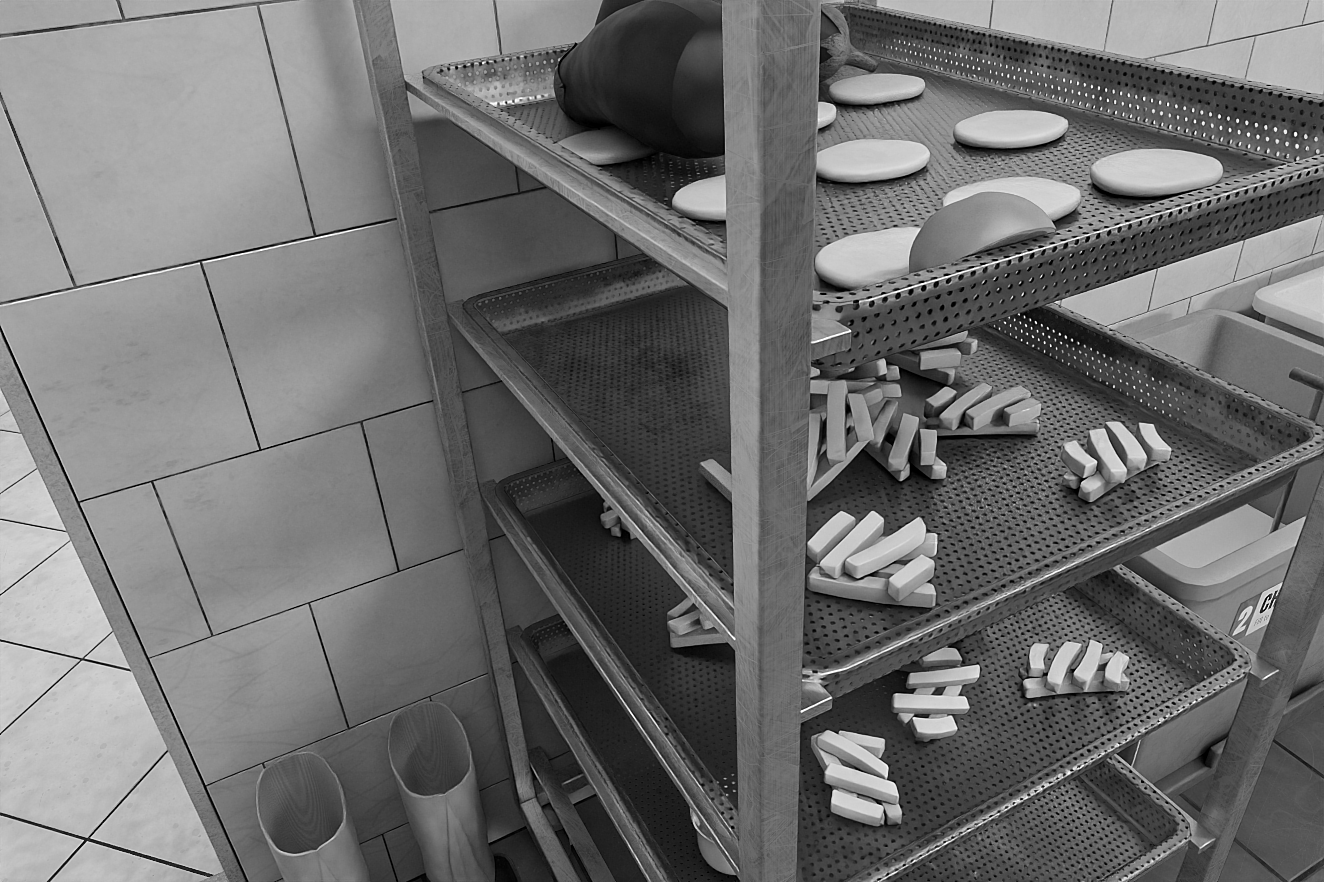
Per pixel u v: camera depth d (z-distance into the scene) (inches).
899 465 29.22
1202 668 33.79
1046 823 39.29
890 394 31.44
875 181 26.94
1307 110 25.57
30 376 34.87
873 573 25.76
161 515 39.35
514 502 43.42
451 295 40.92
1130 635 35.81
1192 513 25.39
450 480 42.65
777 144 14.03
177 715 43.76
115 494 38.12
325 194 36.78
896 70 37.64
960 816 28.01
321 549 43.41
